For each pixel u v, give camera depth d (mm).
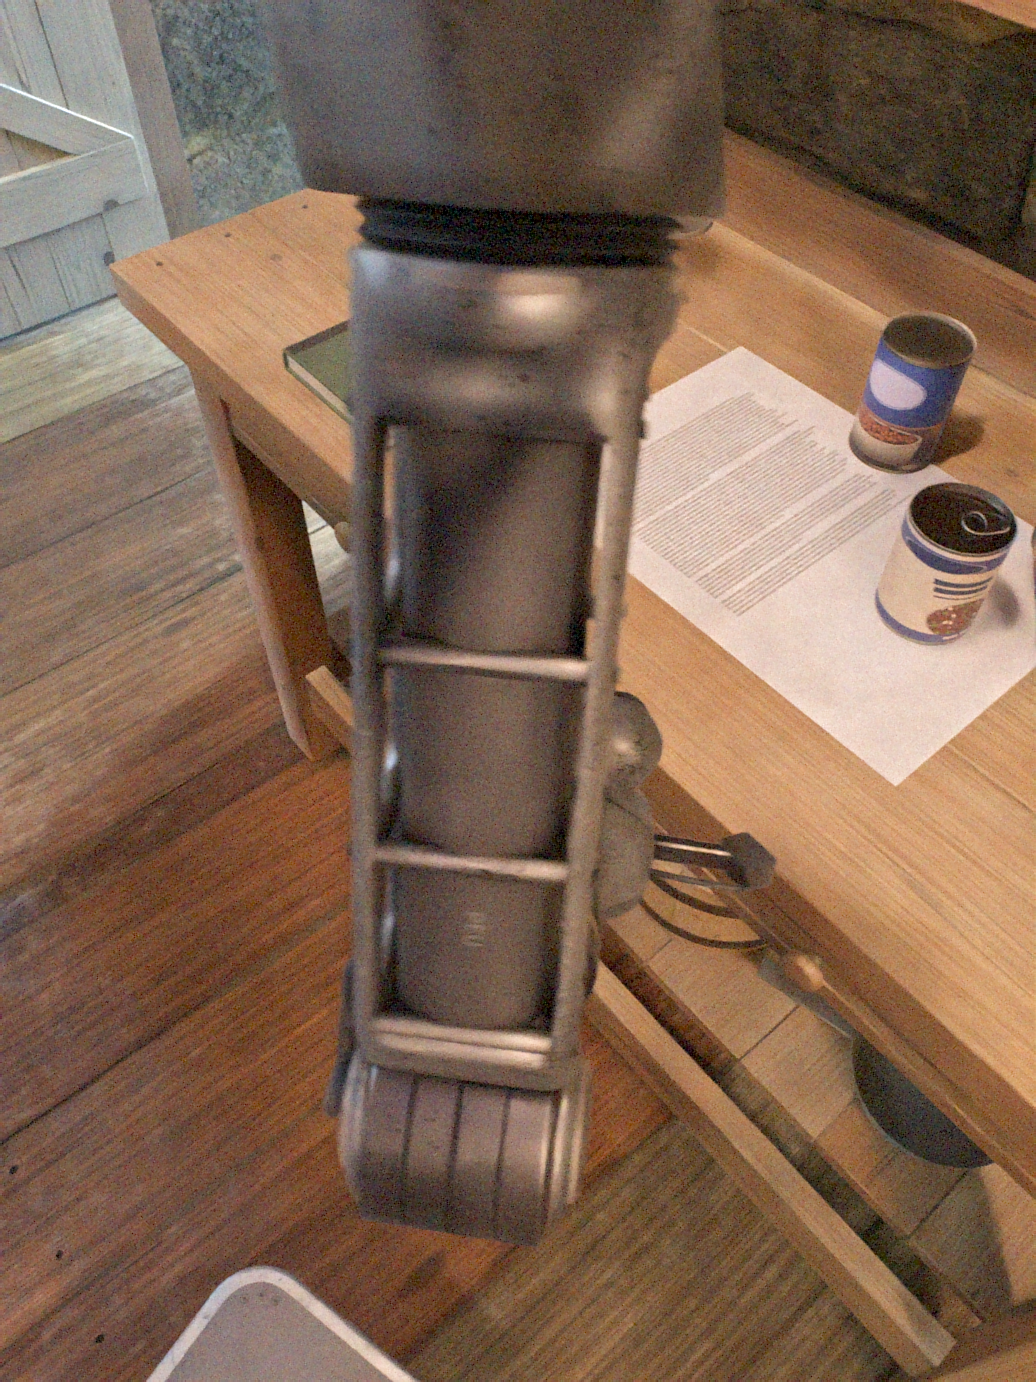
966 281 1017
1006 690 811
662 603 864
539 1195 359
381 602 296
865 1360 1287
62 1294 1328
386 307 250
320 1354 1046
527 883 320
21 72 2200
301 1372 1037
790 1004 1303
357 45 222
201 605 2024
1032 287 980
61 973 1579
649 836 521
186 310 1111
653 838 528
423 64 211
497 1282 1339
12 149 2277
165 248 1183
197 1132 1445
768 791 756
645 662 827
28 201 2340
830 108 1079
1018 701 805
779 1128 1448
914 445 934
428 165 225
